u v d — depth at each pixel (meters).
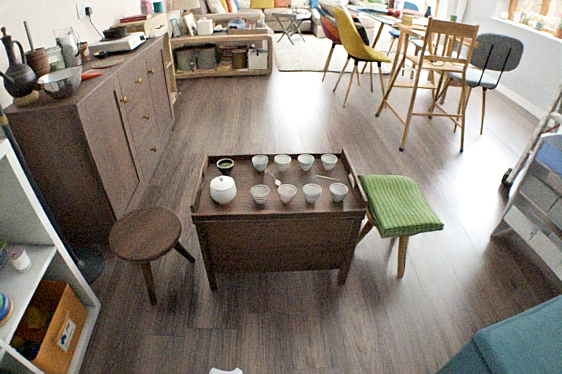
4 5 0.941
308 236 1.067
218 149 2.099
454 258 1.329
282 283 1.258
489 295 1.154
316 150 2.083
